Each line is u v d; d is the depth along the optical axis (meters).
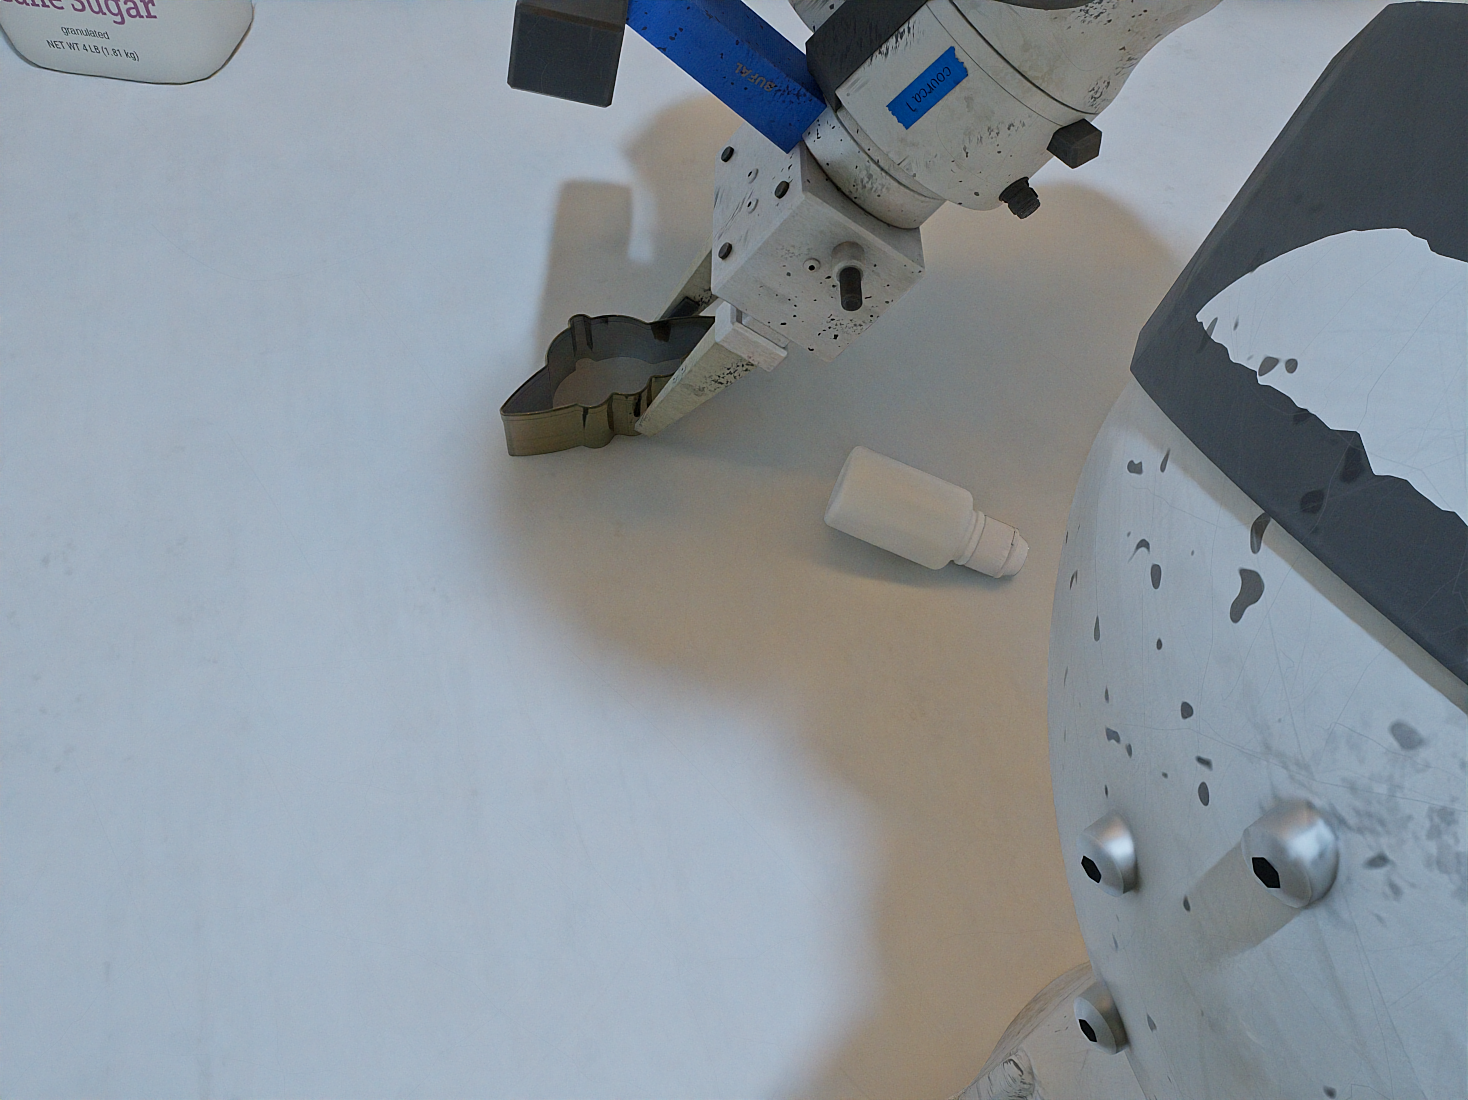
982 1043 0.399
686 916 0.421
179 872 0.428
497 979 0.409
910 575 0.501
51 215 0.616
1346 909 0.060
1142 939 0.077
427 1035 0.398
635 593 0.495
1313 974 0.063
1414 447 0.060
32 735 0.456
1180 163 0.651
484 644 0.480
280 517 0.513
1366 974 0.060
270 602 0.490
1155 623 0.074
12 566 0.498
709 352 0.487
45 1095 0.387
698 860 0.432
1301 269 0.071
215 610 0.488
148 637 0.480
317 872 0.428
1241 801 0.066
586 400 0.552
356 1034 0.398
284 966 0.410
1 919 0.418
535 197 0.629
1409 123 0.068
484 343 0.571
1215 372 0.074
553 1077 0.392
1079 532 0.090
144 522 0.511
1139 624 0.076
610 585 0.497
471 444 0.537
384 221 0.617
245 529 0.510
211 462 0.529
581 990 0.407
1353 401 0.063
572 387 0.556
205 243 0.606
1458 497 0.057
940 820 0.442
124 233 0.610
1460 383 0.058
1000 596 0.496
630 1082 0.391
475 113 0.667
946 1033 0.401
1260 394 0.069
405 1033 0.398
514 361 0.565
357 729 0.459
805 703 0.468
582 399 0.552
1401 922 0.058
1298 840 0.061
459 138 0.655
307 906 0.421
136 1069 0.391
